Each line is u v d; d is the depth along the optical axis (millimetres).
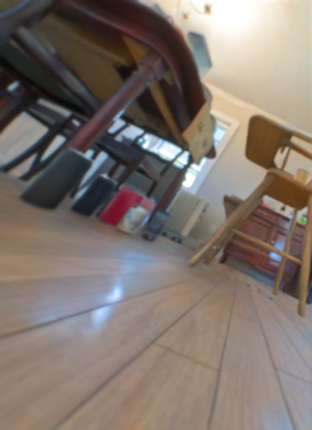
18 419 66
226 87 2989
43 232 291
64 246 270
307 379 202
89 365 100
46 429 67
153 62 744
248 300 532
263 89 2747
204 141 1161
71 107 868
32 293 136
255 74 2590
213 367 148
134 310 180
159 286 288
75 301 151
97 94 1245
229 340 211
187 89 944
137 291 229
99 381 93
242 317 329
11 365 82
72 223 472
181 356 143
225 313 306
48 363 91
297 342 330
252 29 2121
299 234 2208
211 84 3059
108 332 132
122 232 742
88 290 177
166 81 956
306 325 562
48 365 90
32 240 237
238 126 3023
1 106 1286
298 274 2197
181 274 461
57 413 73
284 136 974
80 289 173
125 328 146
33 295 135
